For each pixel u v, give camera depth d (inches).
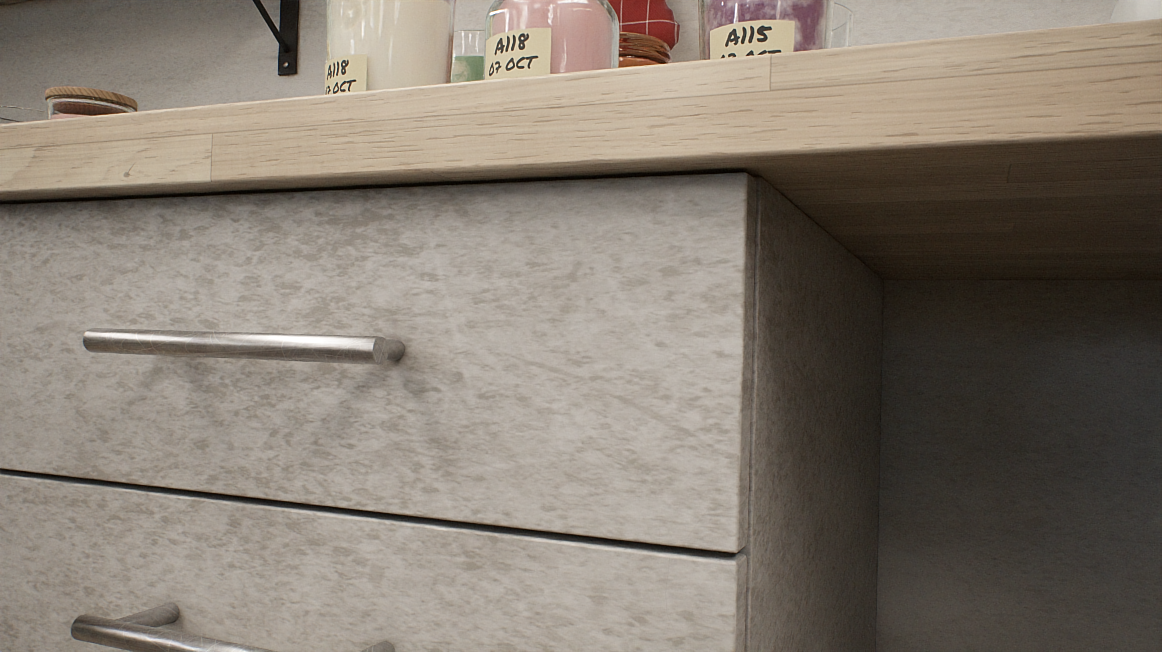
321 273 17.52
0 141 19.81
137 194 19.30
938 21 35.82
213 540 18.31
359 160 16.27
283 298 17.84
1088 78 11.98
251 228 18.19
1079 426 33.56
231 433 18.22
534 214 15.86
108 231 19.66
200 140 17.68
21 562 20.35
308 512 17.48
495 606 15.91
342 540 17.15
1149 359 32.79
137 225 19.35
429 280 16.61
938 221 19.75
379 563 16.82
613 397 15.21
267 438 17.88
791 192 16.66
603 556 15.19
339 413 17.26
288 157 16.87
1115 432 33.12
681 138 14.04
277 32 46.68
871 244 24.34
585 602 15.28
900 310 36.02
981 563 34.64
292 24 47.46
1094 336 33.46
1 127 19.81
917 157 13.37
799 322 18.71
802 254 18.88
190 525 18.55
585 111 14.66
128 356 19.33
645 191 15.11
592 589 15.24
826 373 22.31
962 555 34.90
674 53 39.85
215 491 18.34
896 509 35.84
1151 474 32.66
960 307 35.20
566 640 15.39
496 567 15.92
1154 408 32.68
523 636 15.69
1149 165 13.44
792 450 18.25
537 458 15.69
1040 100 12.18
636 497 15.00
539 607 15.59
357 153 16.29
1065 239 22.12
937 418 35.39
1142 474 32.76
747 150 13.65
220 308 18.43
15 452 20.53
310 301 17.60
